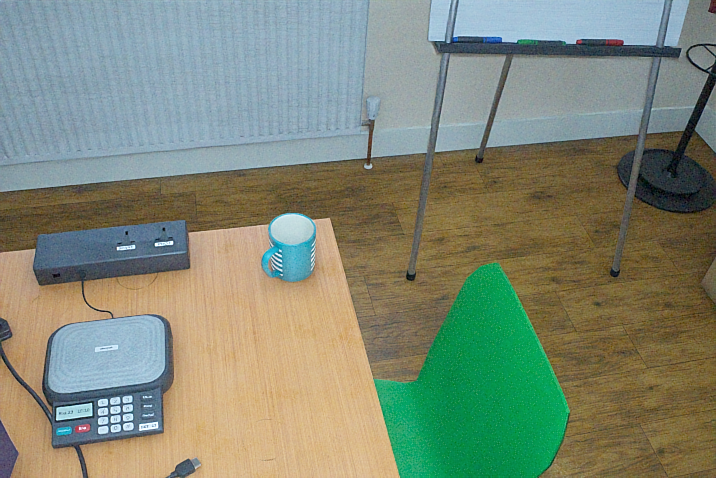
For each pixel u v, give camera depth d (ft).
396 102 8.432
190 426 3.404
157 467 3.243
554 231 8.074
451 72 8.293
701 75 9.115
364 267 7.519
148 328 3.622
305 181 8.482
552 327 7.059
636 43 6.296
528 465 3.515
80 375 3.390
